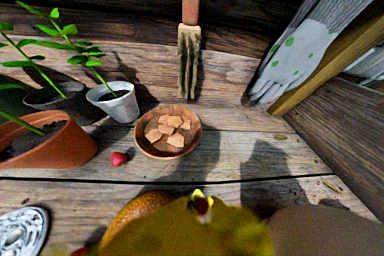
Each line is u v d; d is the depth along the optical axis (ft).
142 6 0.452
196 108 0.903
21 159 0.251
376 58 0.551
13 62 0.327
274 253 0.212
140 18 0.490
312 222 0.203
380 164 0.424
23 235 0.277
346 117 0.541
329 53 0.532
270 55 0.509
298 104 0.818
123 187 0.423
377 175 0.430
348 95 0.534
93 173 0.445
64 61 0.557
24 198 0.344
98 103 0.461
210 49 0.631
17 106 0.450
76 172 0.436
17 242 0.266
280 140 0.741
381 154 0.423
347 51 0.476
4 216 0.296
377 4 0.376
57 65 0.573
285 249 0.198
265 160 0.603
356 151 0.498
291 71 0.495
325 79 0.621
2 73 0.589
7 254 0.249
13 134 0.327
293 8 0.458
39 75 0.618
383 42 0.532
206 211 0.229
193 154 0.586
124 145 0.571
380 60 0.540
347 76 0.776
